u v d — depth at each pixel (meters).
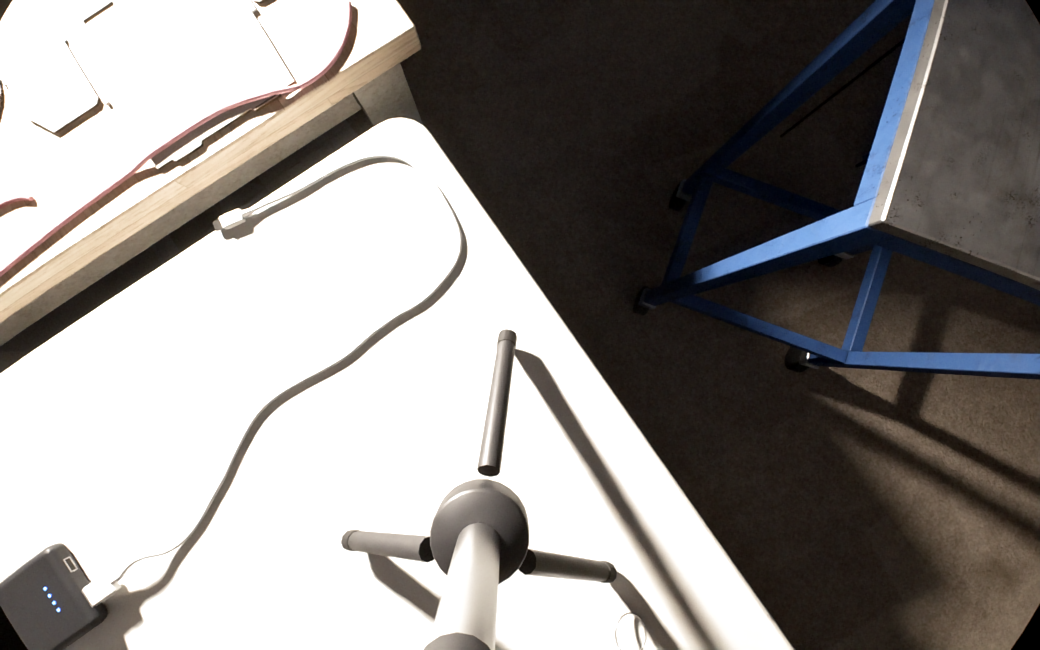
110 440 0.313
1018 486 1.053
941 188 0.347
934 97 0.352
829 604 1.027
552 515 0.314
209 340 0.319
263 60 0.332
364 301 0.323
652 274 1.078
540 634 0.308
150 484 0.311
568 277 1.074
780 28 1.129
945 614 1.029
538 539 0.313
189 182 0.338
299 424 0.316
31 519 0.308
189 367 0.318
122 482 0.311
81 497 0.310
